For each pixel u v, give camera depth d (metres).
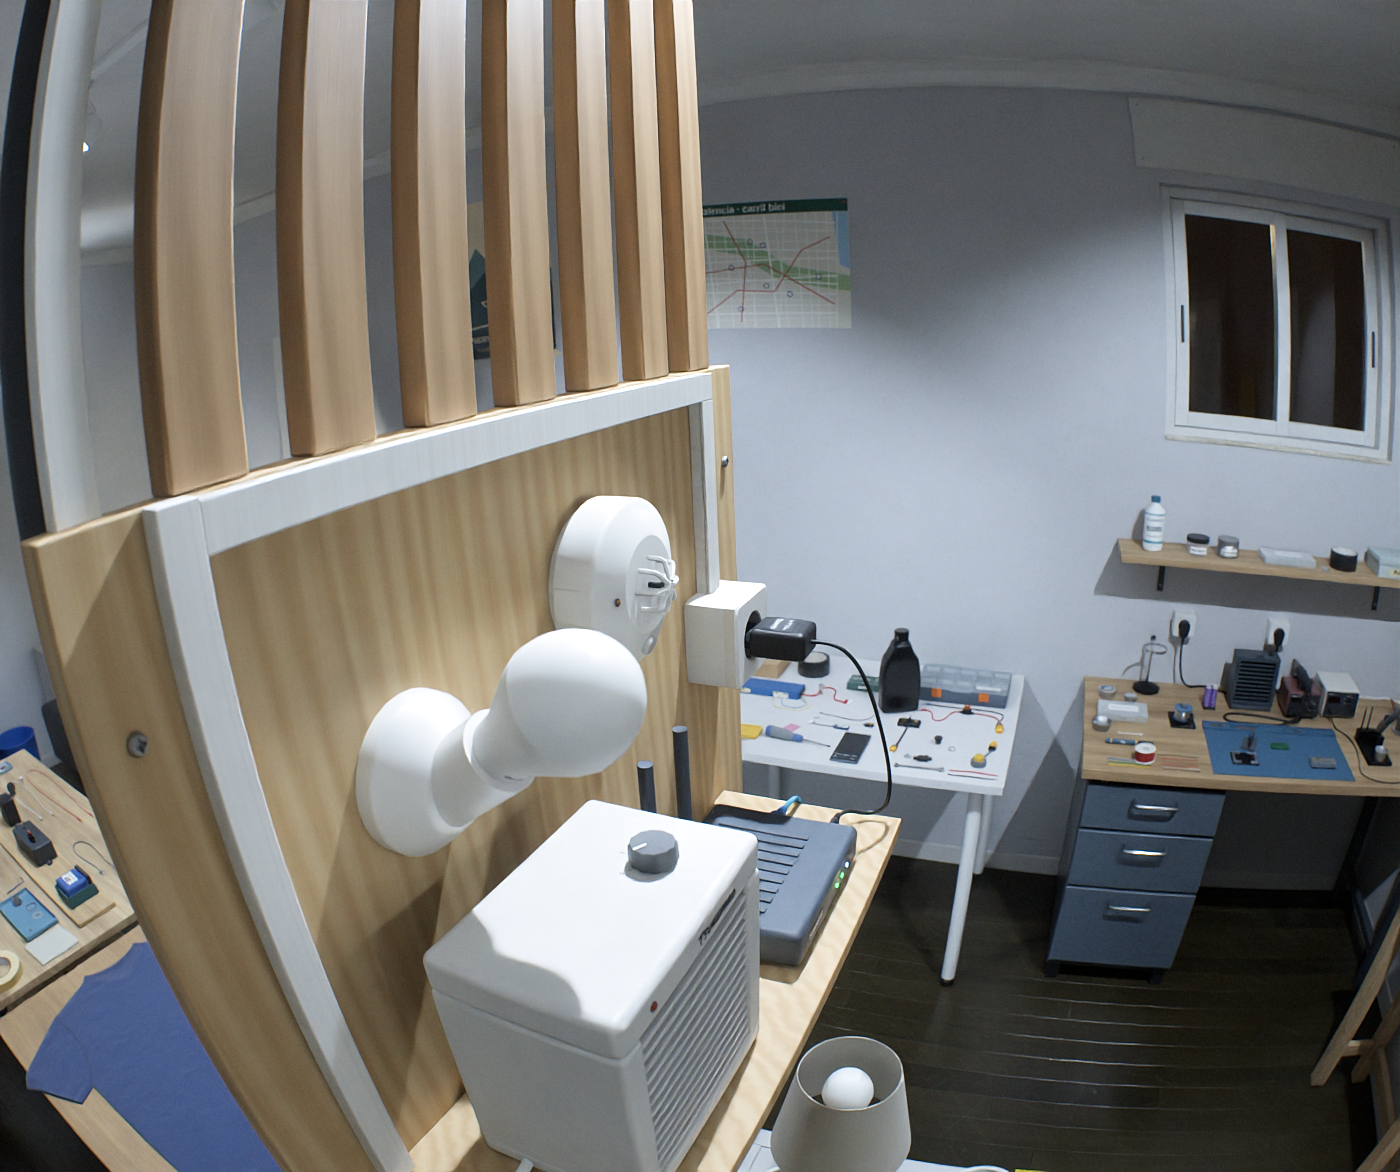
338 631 0.352
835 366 2.539
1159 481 2.221
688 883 0.401
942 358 2.399
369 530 0.366
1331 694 1.954
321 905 0.342
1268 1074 1.568
